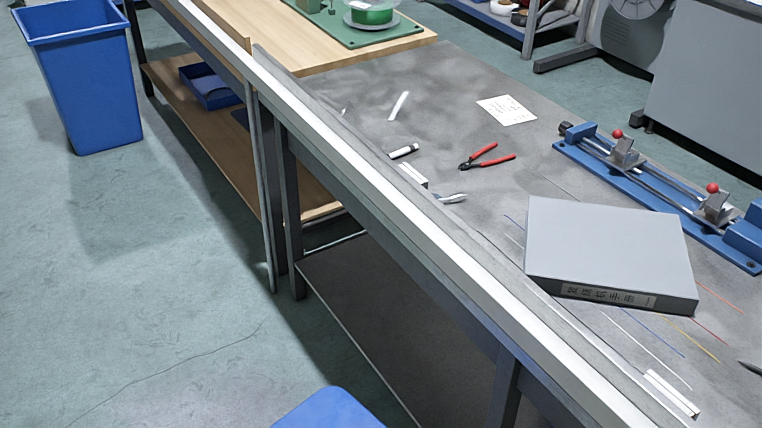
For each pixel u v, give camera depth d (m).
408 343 2.014
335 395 1.562
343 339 2.284
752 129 2.896
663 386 0.949
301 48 2.156
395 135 1.732
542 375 1.138
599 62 4.056
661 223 1.379
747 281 1.308
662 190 1.528
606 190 1.546
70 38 2.806
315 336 2.294
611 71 3.959
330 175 1.797
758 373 1.125
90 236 2.706
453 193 1.531
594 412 0.989
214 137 2.946
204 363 2.197
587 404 0.997
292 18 2.357
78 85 2.958
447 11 4.698
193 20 2.134
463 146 1.693
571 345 1.040
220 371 2.171
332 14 2.345
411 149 1.659
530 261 1.281
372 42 2.177
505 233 1.418
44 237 2.699
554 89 3.771
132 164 3.125
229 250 2.646
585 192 1.539
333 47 2.165
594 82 3.843
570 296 1.263
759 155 2.908
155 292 2.456
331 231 2.747
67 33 2.794
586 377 0.995
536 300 1.081
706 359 1.152
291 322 2.344
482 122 1.790
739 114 2.924
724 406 1.076
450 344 2.012
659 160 3.196
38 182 3.001
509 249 1.377
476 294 1.170
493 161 1.620
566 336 1.044
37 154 3.183
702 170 3.131
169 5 2.465
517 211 1.479
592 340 1.000
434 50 2.155
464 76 2.008
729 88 2.924
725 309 1.247
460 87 1.951
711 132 3.069
